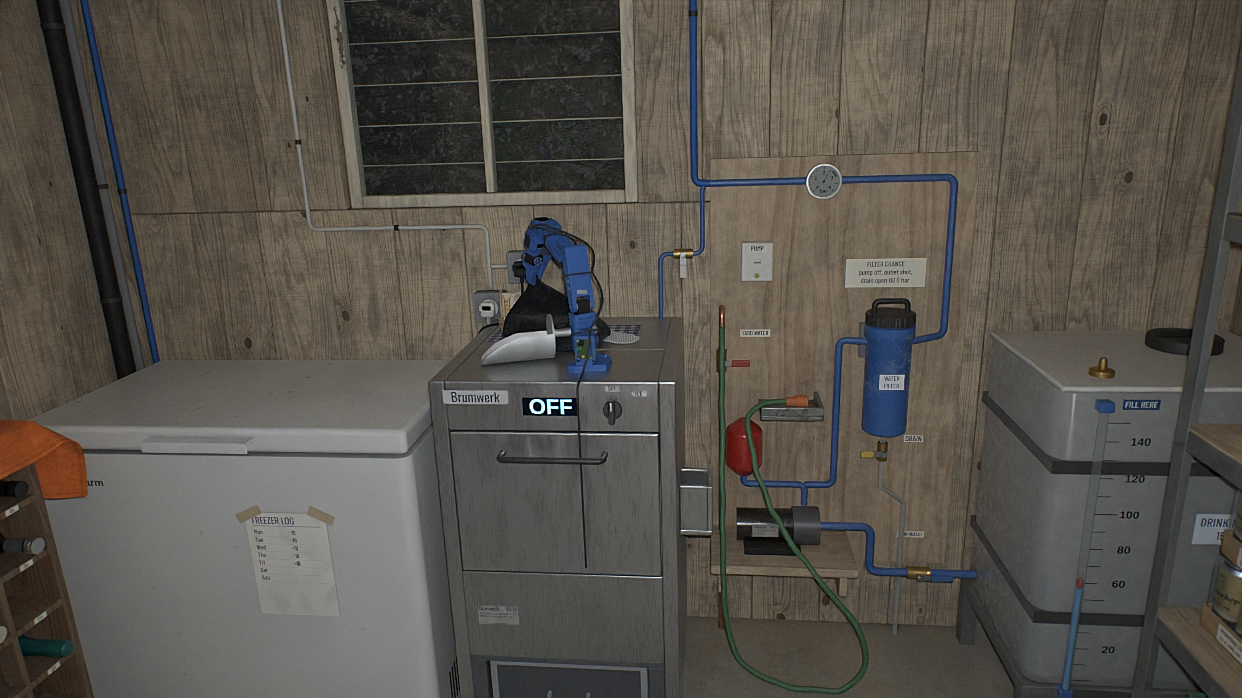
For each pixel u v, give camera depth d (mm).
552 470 1694
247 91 2131
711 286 2118
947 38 1908
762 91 1987
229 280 2288
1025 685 1805
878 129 1981
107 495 1807
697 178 2028
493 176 2143
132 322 2242
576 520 1721
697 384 2217
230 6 2075
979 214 2010
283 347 2327
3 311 1884
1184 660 1433
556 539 1739
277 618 1849
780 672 2172
